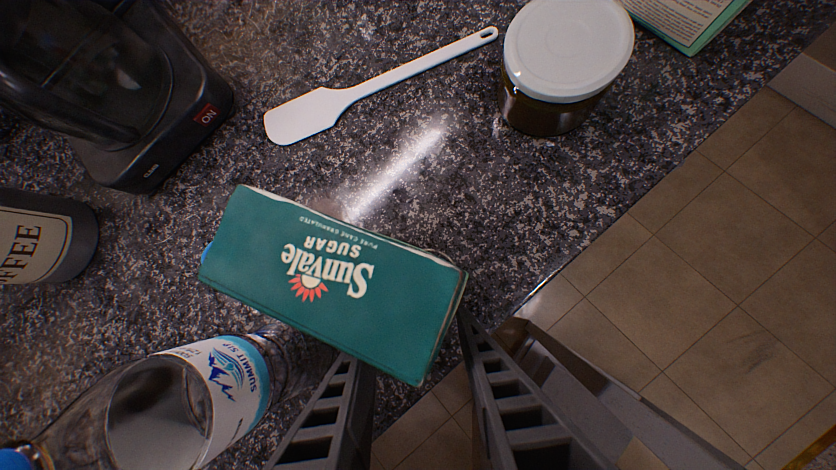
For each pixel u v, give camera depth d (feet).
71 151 1.231
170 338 1.011
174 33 1.030
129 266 1.088
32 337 1.128
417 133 0.945
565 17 0.678
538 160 0.860
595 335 3.406
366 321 0.300
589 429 2.588
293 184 1.005
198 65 0.983
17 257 0.937
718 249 3.296
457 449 3.512
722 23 0.710
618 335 3.362
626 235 3.493
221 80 1.054
